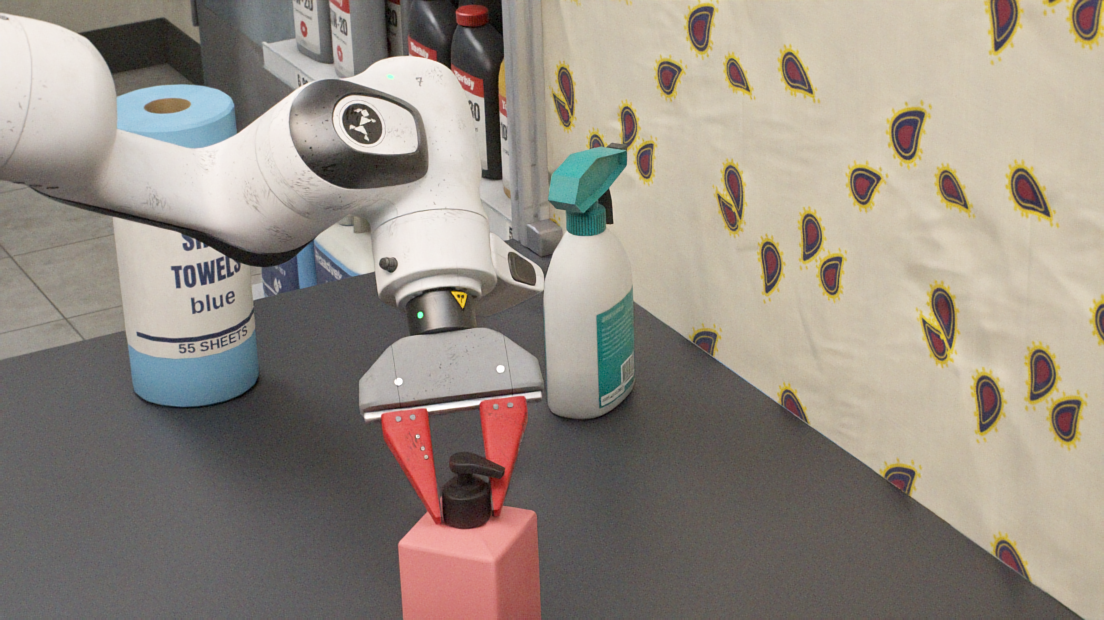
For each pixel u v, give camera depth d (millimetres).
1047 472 1965
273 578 2061
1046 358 1932
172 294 2291
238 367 2346
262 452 2259
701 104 2314
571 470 2209
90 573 2078
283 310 2529
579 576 2048
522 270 1943
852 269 2149
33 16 5297
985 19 1903
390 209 1898
